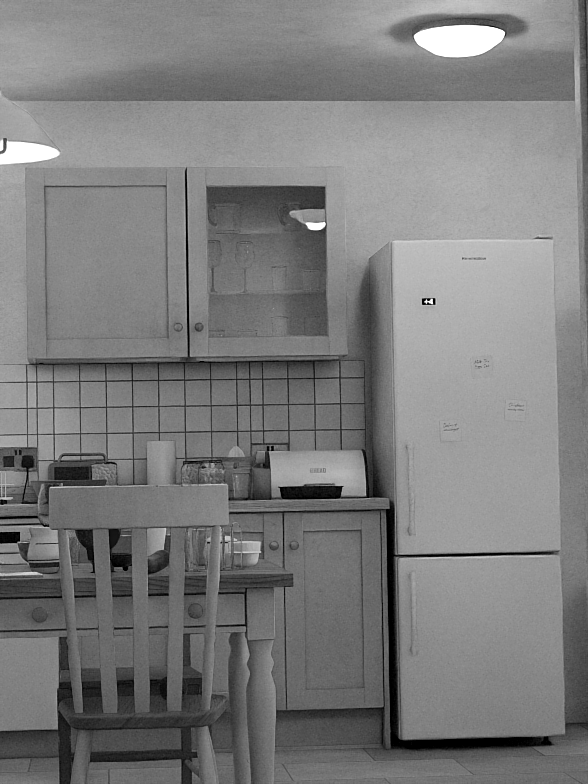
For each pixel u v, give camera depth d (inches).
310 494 291.85
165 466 304.88
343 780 260.73
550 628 289.13
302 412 313.74
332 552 290.15
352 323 315.45
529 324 290.84
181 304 299.97
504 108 319.28
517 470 289.71
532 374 290.55
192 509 184.62
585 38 120.27
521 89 309.91
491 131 318.92
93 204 299.72
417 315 289.36
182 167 300.90
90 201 299.70
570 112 320.26
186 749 232.60
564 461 317.64
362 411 314.64
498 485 289.36
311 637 289.32
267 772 194.79
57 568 203.54
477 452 289.28
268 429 313.10
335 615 289.79
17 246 311.09
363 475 302.09
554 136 319.84
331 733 291.21
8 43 270.93
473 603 288.25
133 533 184.04
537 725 288.33
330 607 289.77
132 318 299.51
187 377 312.28
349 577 290.22
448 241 290.32
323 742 291.05
